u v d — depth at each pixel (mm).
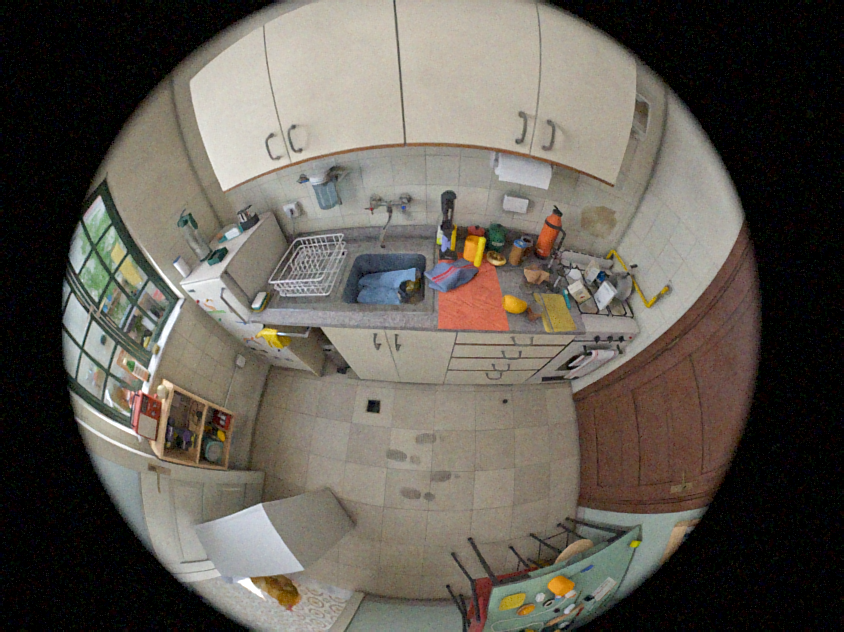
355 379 1619
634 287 805
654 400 573
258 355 1435
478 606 253
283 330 1148
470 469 1204
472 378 1340
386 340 965
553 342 883
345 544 885
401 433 1379
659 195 435
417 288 1098
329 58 224
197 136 413
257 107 309
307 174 813
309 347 1463
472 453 1267
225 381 1131
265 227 917
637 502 375
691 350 361
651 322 670
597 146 346
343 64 253
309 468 1220
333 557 801
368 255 1069
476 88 318
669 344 522
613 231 844
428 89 340
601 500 675
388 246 1081
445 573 729
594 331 786
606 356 843
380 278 1112
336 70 268
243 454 1158
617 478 643
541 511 932
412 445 1328
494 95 326
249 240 817
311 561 425
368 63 261
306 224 1076
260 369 1549
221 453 825
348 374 1643
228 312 904
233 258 733
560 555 454
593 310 854
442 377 1348
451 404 1479
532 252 1031
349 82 312
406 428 1398
